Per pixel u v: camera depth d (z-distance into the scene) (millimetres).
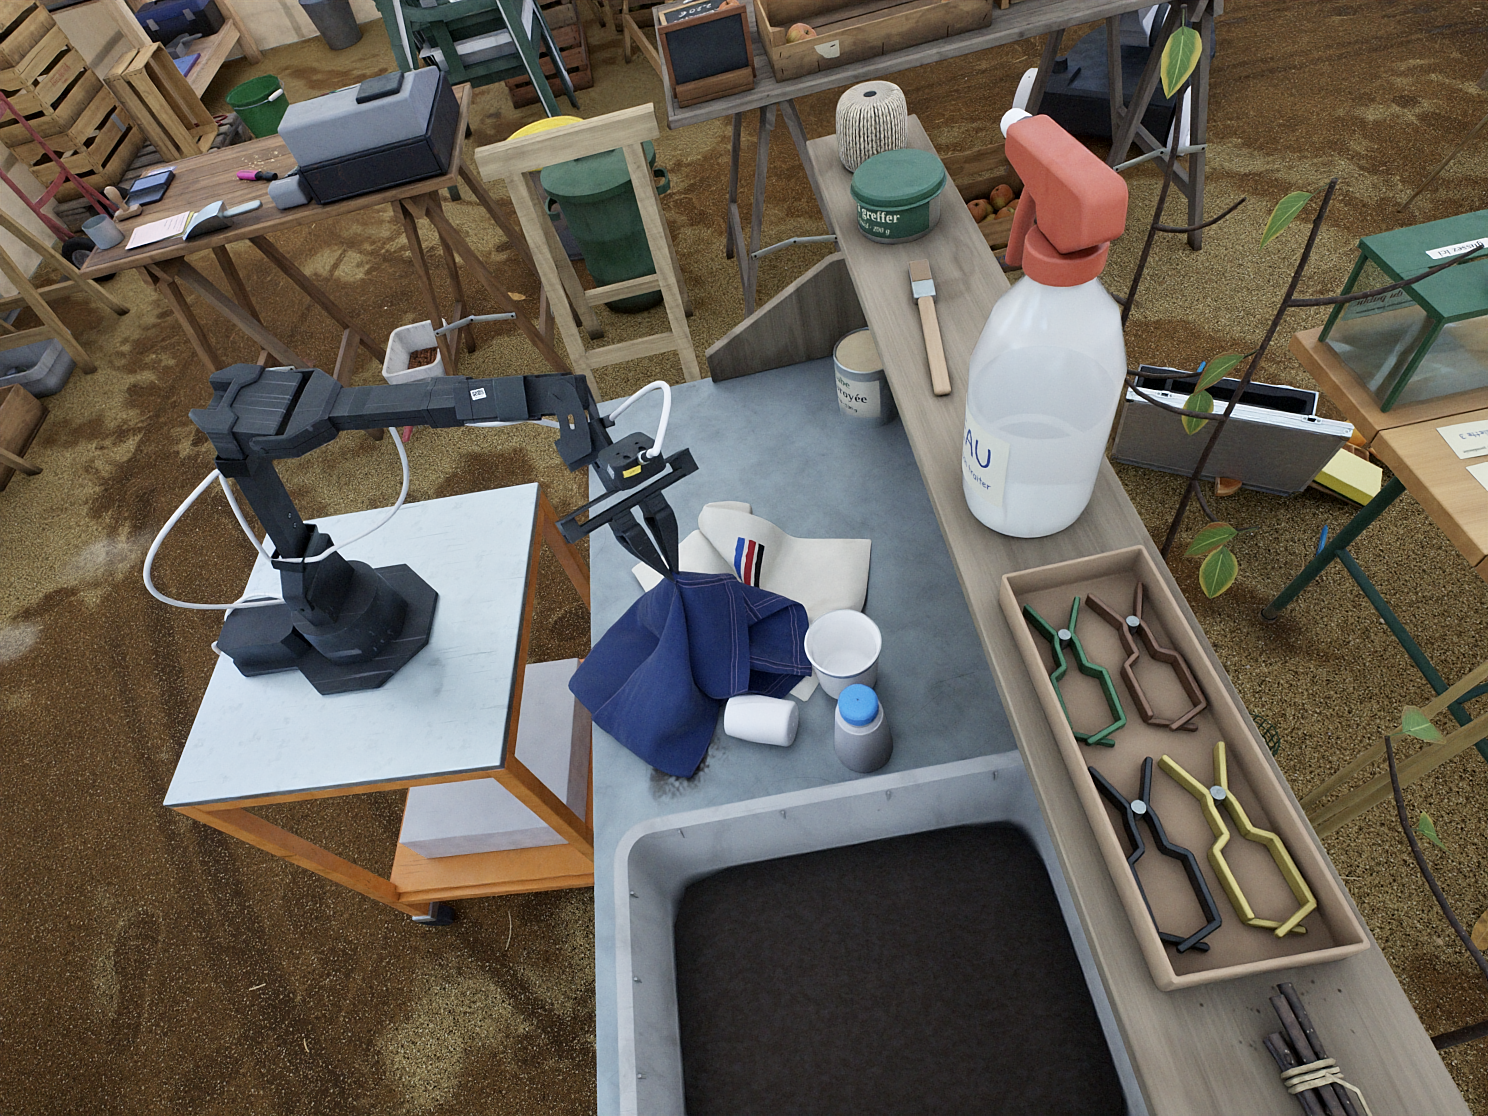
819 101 3327
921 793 697
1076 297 443
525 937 1590
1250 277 2267
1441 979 1282
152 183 2163
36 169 3725
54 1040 1648
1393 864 1385
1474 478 939
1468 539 902
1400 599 1651
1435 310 899
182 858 1837
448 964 1587
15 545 2622
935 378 685
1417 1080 372
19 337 3054
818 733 866
